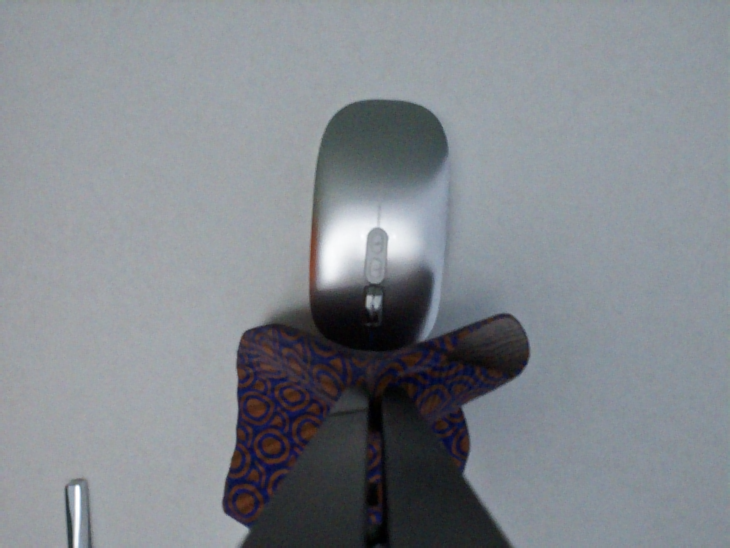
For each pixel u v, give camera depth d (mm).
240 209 238
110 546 253
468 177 231
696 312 230
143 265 243
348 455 104
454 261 234
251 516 232
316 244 216
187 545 251
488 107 229
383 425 126
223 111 236
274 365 222
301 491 89
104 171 241
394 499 86
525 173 230
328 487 90
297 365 188
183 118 237
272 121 235
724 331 230
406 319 221
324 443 110
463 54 228
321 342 176
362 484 91
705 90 223
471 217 233
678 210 227
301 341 181
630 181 228
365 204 212
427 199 211
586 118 227
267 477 235
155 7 234
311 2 230
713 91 223
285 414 239
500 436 238
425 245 212
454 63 228
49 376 249
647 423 234
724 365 230
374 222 212
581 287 232
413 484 91
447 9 227
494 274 234
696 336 230
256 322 241
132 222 242
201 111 236
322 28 231
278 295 240
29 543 255
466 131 230
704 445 233
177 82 236
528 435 238
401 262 214
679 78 223
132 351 246
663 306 230
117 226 242
